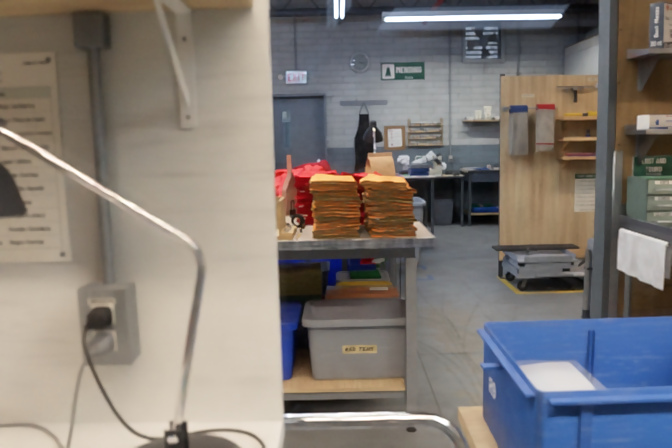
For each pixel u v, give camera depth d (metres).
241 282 0.921
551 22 9.581
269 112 0.888
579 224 5.820
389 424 1.051
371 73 9.694
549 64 9.667
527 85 5.652
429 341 4.062
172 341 0.934
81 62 0.879
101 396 0.946
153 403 0.947
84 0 0.788
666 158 3.295
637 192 3.172
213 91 0.885
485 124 9.794
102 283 0.908
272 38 9.627
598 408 1.109
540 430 1.118
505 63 9.668
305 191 3.058
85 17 0.842
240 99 0.886
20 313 0.929
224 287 0.922
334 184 2.597
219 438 0.850
